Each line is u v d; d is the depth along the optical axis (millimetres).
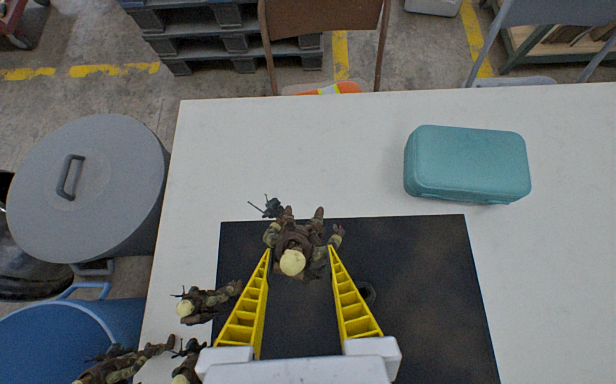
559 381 381
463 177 409
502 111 526
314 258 202
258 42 1405
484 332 403
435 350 398
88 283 709
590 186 469
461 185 406
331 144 522
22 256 841
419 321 412
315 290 434
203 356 121
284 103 559
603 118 510
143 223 662
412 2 1542
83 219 645
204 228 481
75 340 843
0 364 657
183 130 551
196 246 471
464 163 416
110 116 758
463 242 446
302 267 175
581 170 479
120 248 663
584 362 387
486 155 419
